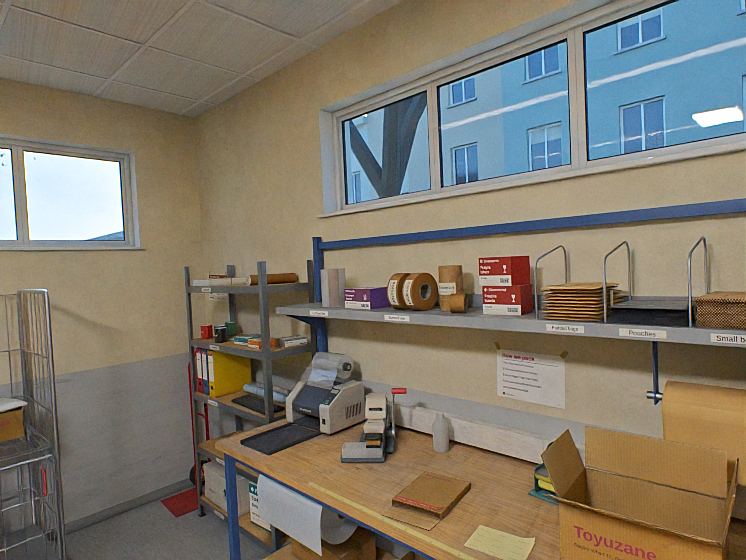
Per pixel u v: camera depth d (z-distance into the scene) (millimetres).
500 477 1793
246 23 2430
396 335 2433
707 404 1301
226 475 2320
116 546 2987
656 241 1584
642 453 1312
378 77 2423
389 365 2479
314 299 2892
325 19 2427
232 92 3359
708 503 1213
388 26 2358
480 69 2146
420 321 1875
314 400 2417
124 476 3435
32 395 3038
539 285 1880
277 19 2406
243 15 2354
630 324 1362
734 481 1054
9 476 2946
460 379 2169
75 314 3220
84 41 2537
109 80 3051
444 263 2197
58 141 3167
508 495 1654
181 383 3753
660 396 1428
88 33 2456
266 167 3178
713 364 1492
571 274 1789
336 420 2329
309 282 2836
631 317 1377
